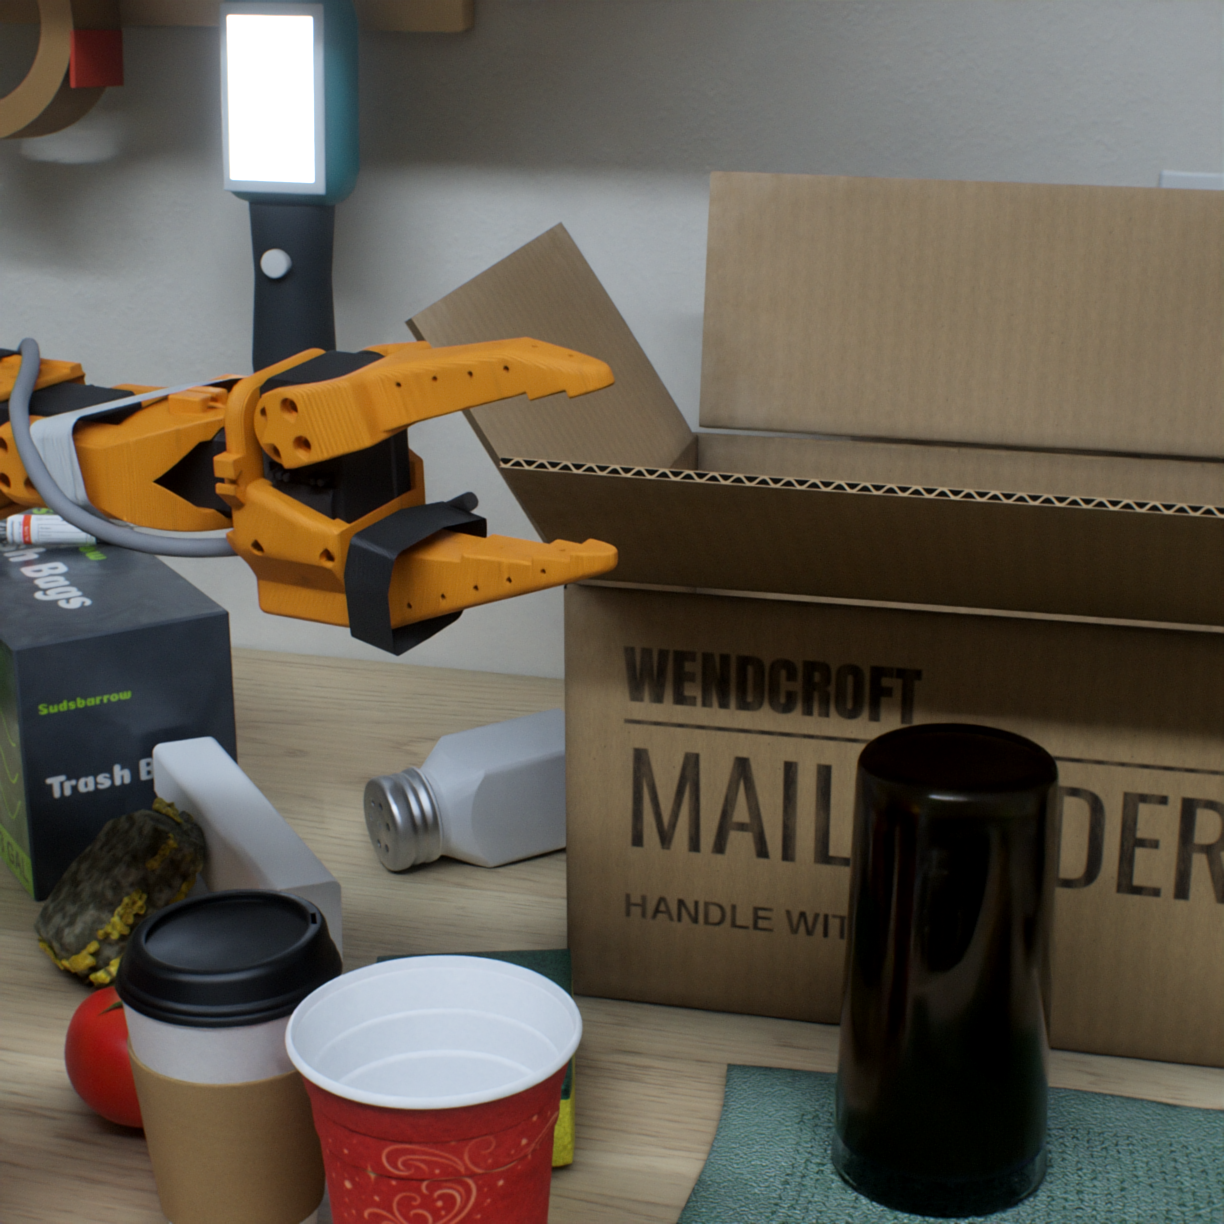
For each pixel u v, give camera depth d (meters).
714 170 1.111
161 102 1.175
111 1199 0.763
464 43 1.124
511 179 1.139
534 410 0.885
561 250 0.996
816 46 1.080
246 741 1.132
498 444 0.841
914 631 0.813
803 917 0.858
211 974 0.680
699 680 0.838
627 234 1.132
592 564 0.592
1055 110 1.060
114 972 0.882
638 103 1.110
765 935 0.864
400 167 1.152
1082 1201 0.755
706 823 0.855
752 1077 0.827
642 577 0.824
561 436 0.896
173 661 0.967
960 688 0.816
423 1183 0.626
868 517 0.731
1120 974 0.835
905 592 0.799
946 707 0.819
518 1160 0.635
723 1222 0.744
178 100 1.173
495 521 1.198
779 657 0.828
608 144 1.121
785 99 1.091
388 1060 0.682
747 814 0.850
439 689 1.197
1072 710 0.809
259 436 0.605
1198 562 0.728
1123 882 0.824
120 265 1.210
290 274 1.096
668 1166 0.781
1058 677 0.806
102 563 1.033
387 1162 0.624
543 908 0.962
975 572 0.768
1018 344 0.998
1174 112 1.046
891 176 1.089
